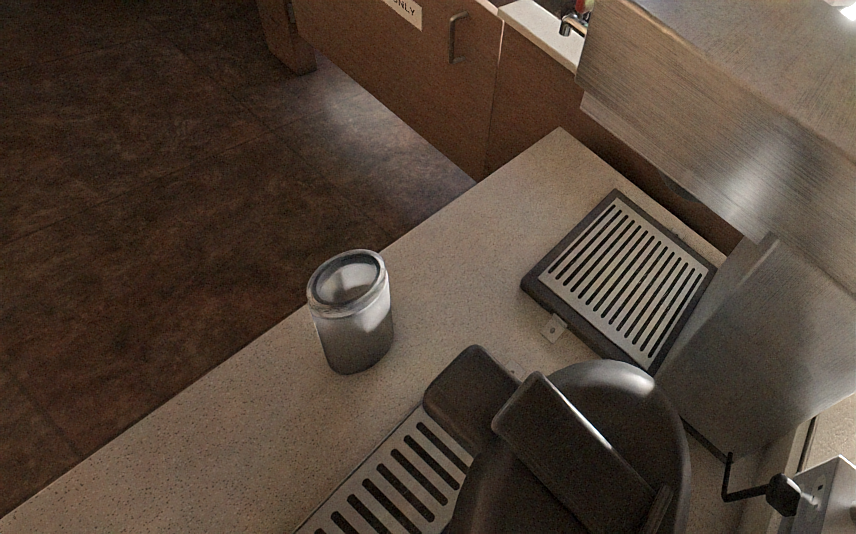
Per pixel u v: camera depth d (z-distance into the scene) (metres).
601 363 0.363
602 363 0.363
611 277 0.807
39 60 1.424
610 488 0.290
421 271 0.726
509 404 0.285
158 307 1.151
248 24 1.786
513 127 1.224
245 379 0.570
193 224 1.292
